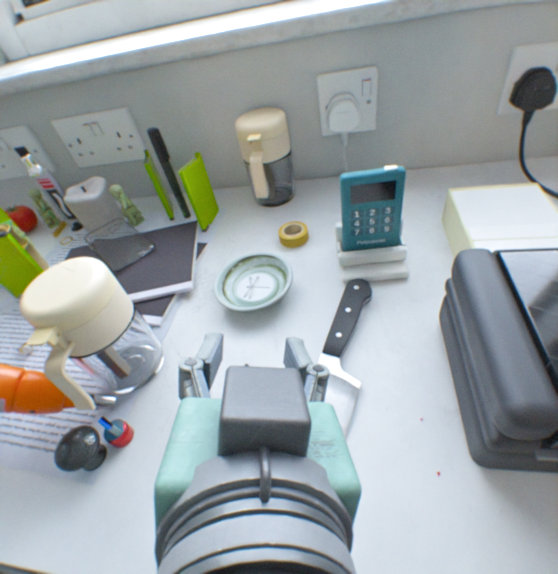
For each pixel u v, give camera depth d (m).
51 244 0.574
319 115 0.510
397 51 0.440
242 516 0.095
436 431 0.269
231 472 0.104
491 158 0.532
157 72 0.485
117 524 0.260
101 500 0.274
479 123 0.496
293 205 0.530
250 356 0.349
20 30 0.582
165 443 0.299
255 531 0.089
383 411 0.288
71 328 0.259
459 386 0.263
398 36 0.428
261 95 0.496
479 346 0.221
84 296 0.257
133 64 0.456
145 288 0.427
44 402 0.291
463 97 0.473
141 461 0.292
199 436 0.127
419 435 0.269
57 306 0.251
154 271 0.446
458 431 0.266
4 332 0.437
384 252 0.383
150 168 0.491
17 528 0.269
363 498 0.246
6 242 0.421
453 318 0.278
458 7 0.381
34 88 0.492
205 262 0.468
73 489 0.284
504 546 0.214
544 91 0.425
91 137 0.558
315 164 0.569
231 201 0.570
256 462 0.107
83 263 0.284
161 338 0.385
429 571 0.212
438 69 0.451
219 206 0.565
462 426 0.268
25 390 0.283
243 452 0.111
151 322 0.397
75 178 0.631
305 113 0.510
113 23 0.566
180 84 0.495
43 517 0.272
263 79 0.480
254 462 0.107
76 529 0.262
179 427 0.130
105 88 0.507
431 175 0.526
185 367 0.195
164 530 0.106
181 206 0.536
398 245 0.405
